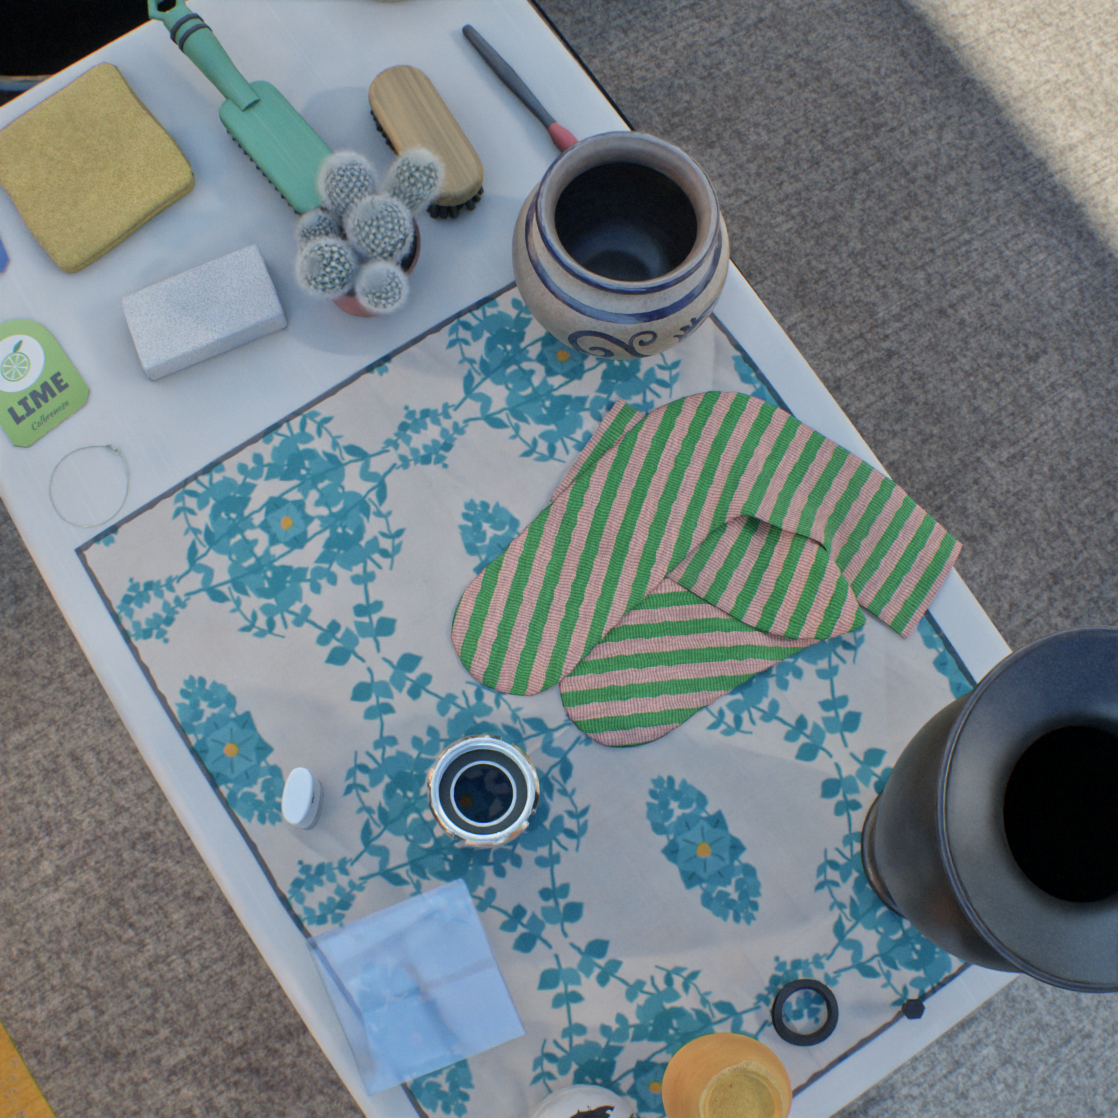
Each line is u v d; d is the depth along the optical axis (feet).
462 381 3.378
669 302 3.101
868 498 3.332
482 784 3.145
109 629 3.198
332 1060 2.999
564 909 3.084
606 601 3.237
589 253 3.442
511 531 3.291
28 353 3.351
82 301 3.397
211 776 3.123
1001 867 2.214
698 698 3.201
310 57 3.594
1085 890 2.722
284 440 3.324
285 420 3.336
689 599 3.250
